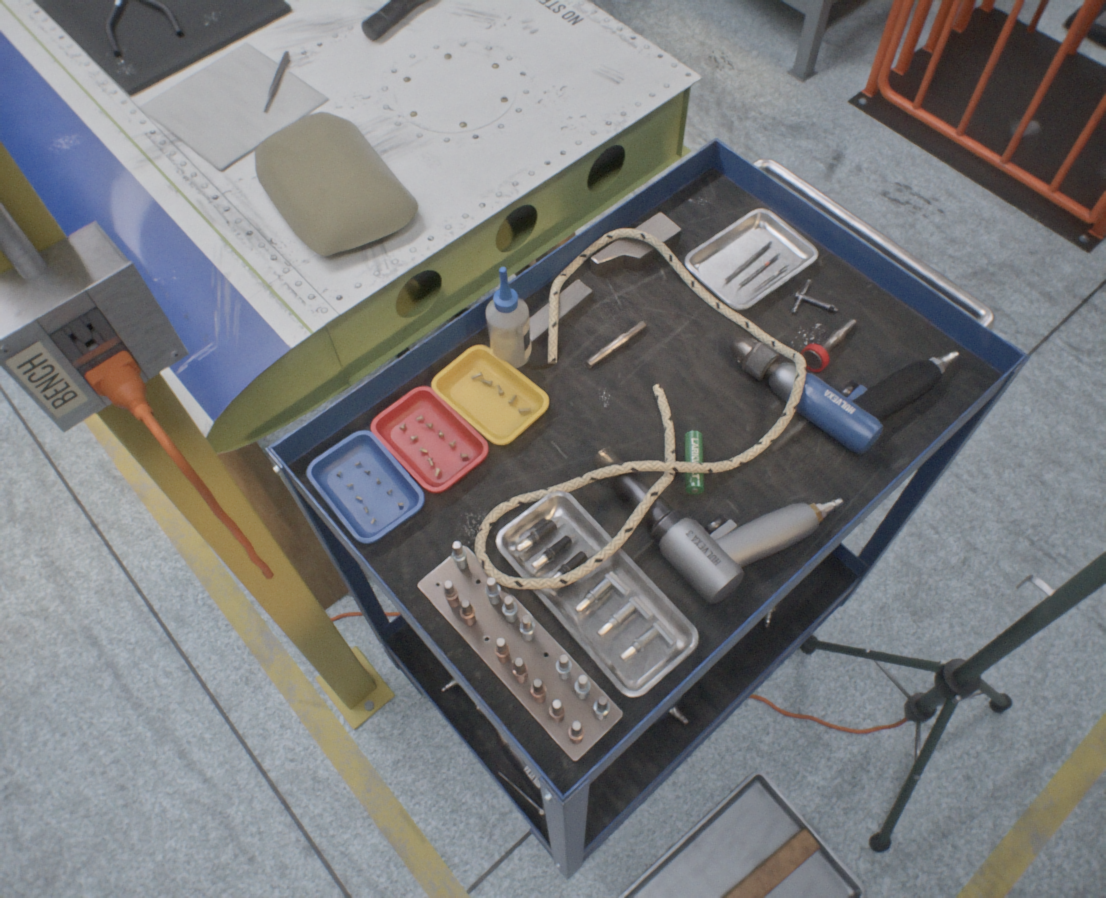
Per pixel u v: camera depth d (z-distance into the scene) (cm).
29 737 157.7
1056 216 212.6
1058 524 173.7
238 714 158.9
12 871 146.9
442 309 110.8
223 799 151.8
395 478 93.1
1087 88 234.7
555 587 85.0
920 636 163.3
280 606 116.1
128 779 153.8
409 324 108.2
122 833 149.5
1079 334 196.1
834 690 158.7
